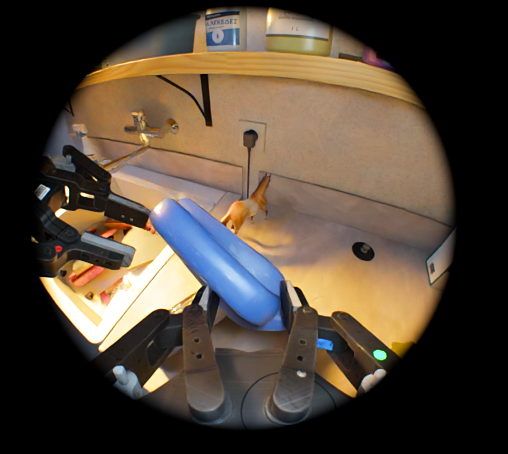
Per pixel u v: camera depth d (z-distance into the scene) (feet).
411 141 1.227
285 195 2.035
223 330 1.247
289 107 1.477
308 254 1.702
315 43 0.784
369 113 1.253
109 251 0.404
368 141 1.381
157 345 0.313
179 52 1.131
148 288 1.454
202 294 0.426
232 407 0.166
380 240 1.814
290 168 1.842
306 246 1.767
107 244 0.398
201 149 2.155
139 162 2.763
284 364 0.207
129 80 1.893
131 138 2.537
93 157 2.773
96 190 0.465
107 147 2.873
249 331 1.244
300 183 1.861
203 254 0.414
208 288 0.429
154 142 2.399
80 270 1.889
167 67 0.908
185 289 1.458
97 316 1.707
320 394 0.178
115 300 1.912
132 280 2.181
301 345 0.236
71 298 1.476
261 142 1.756
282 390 0.166
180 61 0.861
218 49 1.012
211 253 0.415
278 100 1.475
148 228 2.756
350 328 0.282
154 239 2.413
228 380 0.204
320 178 1.776
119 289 2.059
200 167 2.298
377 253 1.699
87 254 0.375
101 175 0.507
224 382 0.201
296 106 1.449
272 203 2.188
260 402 0.175
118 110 2.275
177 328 0.318
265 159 1.894
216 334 1.228
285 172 1.895
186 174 2.492
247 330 1.249
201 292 0.436
